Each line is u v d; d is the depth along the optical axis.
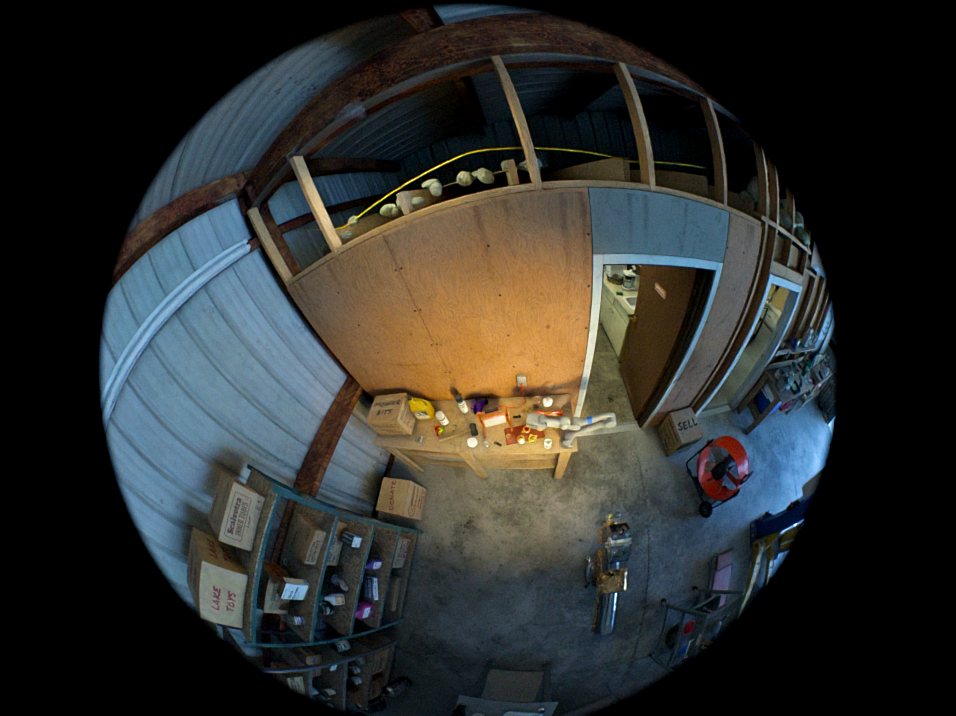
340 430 1.794
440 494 2.258
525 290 1.133
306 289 1.284
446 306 1.291
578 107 1.293
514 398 1.848
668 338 1.368
